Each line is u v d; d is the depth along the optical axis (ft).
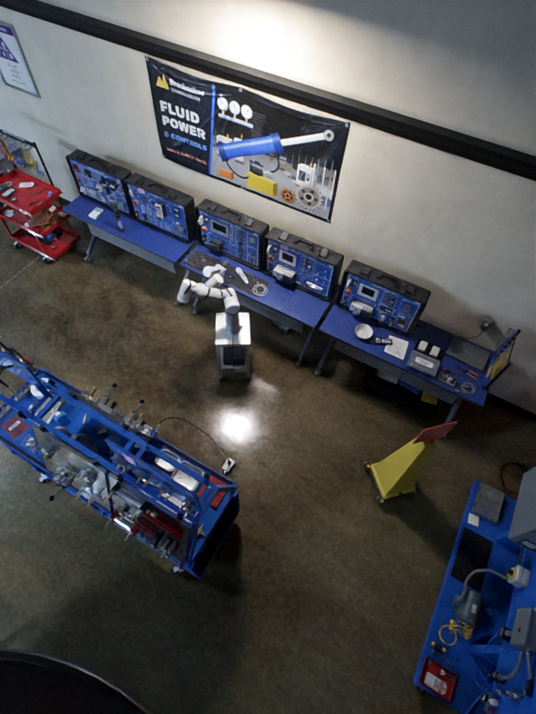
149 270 17.448
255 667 10.514
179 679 10.347
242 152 12.339
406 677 10.492
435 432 9.846
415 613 11.227
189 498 7.296
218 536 11.682
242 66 10.360
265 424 13.970
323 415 14.203
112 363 15.039
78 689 2.072
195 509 7.897
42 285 16.856
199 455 13.347
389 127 9.661
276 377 14.929
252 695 10.222
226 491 9.037
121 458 7.603
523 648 7.945
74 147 16.120
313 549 11.988
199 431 13.773
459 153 9.326
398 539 12.194
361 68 9.146
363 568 11.766
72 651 10.583
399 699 10.260
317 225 12.927
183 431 13.757
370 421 14.136
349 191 11.503
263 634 10.884
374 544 12.104
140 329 15.858
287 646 10.762
